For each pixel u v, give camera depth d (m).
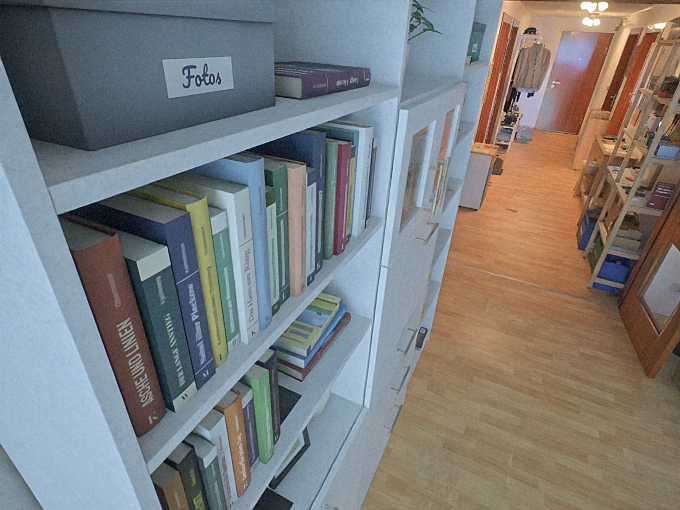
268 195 0.463
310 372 0.847
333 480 1.006
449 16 1.200
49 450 0.428
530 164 6.547
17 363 0.336
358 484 1.399
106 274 0.298
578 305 3.081
